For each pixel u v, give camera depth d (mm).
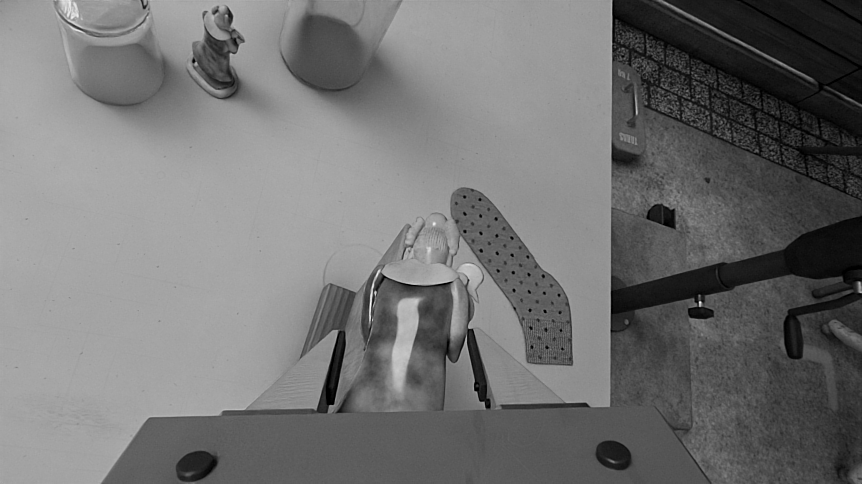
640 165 1718
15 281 400
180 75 493
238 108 507
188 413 421
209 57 471
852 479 1635
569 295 598
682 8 1810
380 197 540
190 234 458
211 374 435
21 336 392
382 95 574
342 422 106
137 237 441
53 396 390
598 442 101
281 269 480
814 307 929
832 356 1829
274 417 108
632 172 1694
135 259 436
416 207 553
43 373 391
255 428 104
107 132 455
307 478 92
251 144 502
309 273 489
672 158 1788
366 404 155
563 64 698
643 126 1682
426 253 180
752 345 1690
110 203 440
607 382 586
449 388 512
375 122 562
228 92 501
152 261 441
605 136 691
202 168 478
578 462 96
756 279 1034
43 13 461
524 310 567
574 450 99
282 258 484
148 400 412
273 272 477
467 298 175
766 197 1930
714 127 1919
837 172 2151
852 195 2152
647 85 1840
